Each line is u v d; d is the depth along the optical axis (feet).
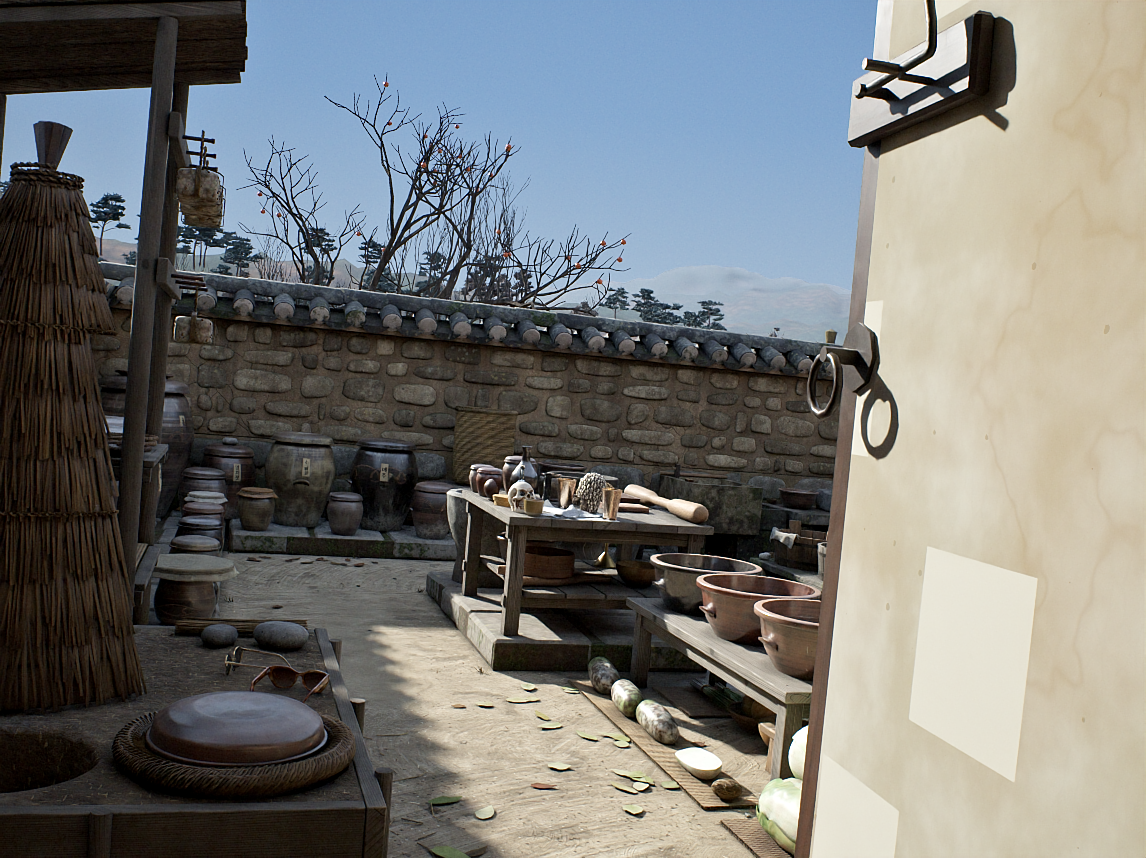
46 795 5.644
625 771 10.327
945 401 2.577
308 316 23.546
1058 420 2.163
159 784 5.845
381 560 21.115
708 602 11.665
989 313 2.426
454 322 24.207
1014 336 2.328
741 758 11.057
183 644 8.970
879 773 2.732
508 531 13.864
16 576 6.964
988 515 2.370
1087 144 2.136
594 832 8.838
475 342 24.311
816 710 3.113
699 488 24.023
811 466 27.413
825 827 2.990
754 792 10.095
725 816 9.434
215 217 11.036
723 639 11.655
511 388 25.001
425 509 21.658
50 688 6.960
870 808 2.760
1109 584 1.981
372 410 24.033
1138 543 1.917
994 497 2.354
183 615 12.484
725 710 12.660
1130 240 1.997
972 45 2.475
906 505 2.714
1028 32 2.355
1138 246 1.975
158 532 19.809
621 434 25.877
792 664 10.152
